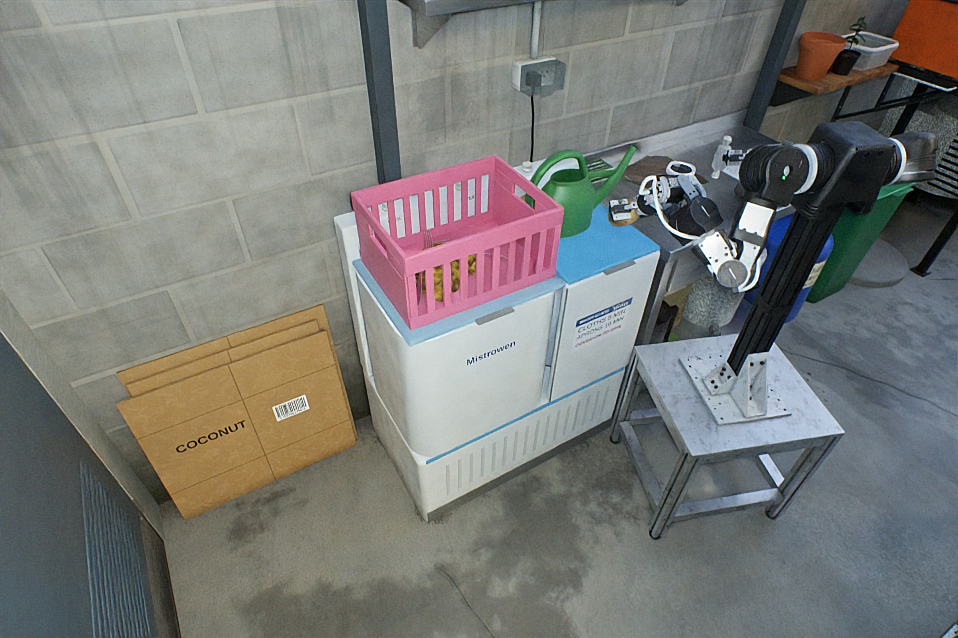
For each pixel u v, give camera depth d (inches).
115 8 40.83
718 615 63.89
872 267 108.95
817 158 43.42
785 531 71.43
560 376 65.29
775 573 67.50
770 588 66.20
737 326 91.24
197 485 69.21
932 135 44.71
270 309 63.36
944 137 101.79
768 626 63.13
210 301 58.90
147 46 43.14
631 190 71.26
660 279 65.63
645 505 73.73
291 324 65.54
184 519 71.17
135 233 50.93
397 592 65.11
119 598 47.62
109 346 56.13
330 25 48.90
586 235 61.20
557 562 68.01
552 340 67.32
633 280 60.97
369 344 62.66
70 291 51.05
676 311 81.41
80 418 55.38
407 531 70.53
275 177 54.51
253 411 68.05
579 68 65.38
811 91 79.80
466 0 45.66
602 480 76.33
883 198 87.69
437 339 50.10
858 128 44.44
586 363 66.61
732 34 74.96
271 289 61.85
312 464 77.34
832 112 99.48
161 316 57.08
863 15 87.23
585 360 66.05
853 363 93.23
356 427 82.00
